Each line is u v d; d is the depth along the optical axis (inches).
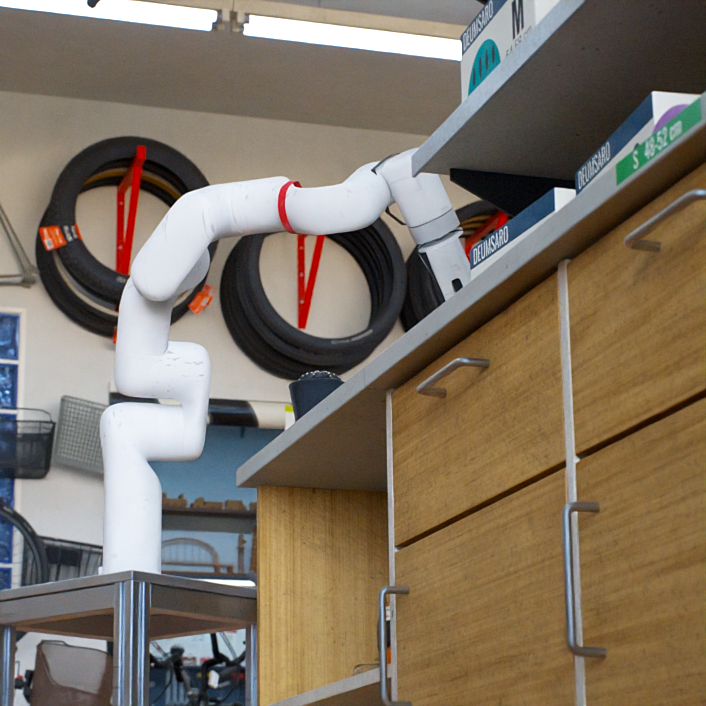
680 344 69.13
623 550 72.48
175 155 317.29
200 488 466.08
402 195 116.16
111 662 245.40
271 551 122.62
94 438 316.95
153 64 317.09
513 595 82.36
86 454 306.20
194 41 308.68
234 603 122.34
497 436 85.25
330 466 118.22
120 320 124.89
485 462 86.42
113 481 125.41
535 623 79.93
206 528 464.09
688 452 68.02
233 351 327.81
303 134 341.64
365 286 338.02
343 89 328.00
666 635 68.73
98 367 320.09
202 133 335.93
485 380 87.06
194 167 317.87
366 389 100.03
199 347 126.69
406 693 94.44
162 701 449.58
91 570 301.85
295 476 120.97
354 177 116.42
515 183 103.86
